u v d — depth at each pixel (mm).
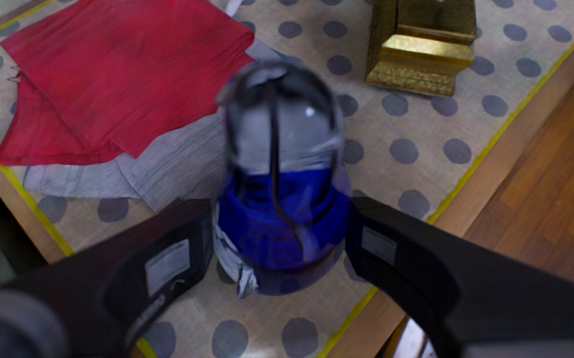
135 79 208
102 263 72
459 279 66
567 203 1129
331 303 179
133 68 212
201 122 205
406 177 212
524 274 68
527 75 250
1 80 236
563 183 1160
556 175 1173
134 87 205
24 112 217
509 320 54
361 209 110
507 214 1107
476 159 219
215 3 275
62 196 193
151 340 169
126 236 87
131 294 77
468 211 204
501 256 76
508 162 219
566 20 277
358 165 215
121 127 194
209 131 203
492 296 61
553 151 1214
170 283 95
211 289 180
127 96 202
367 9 276
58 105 203
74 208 198
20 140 209
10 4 268
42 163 201
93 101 200
